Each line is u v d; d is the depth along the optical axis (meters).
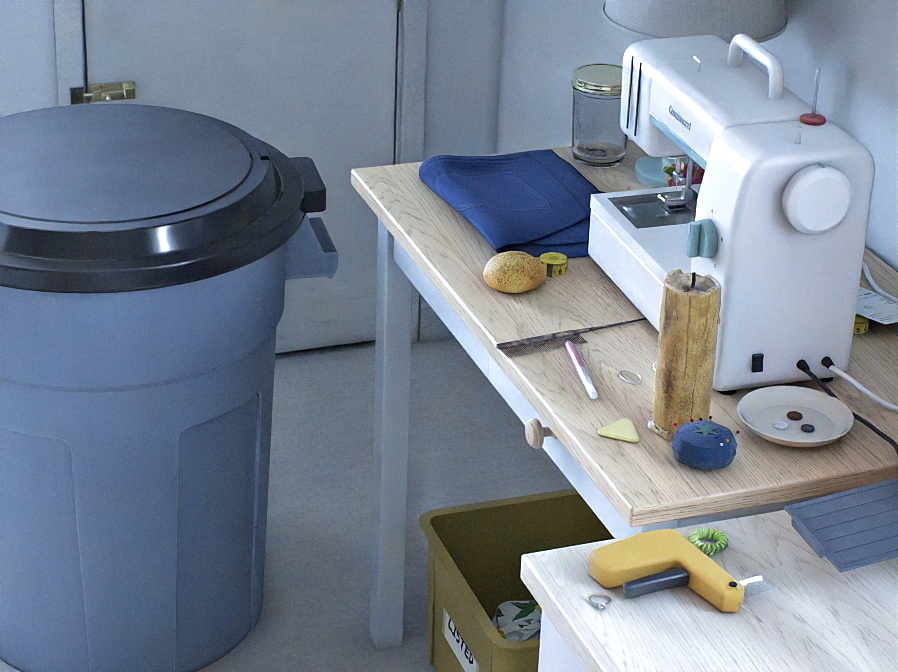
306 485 3.571
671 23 2.671
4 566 2.989
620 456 2.188
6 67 3.553
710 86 2.356
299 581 3.309
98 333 2.743
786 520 2.105
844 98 2.725
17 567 2.974
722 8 2.659
